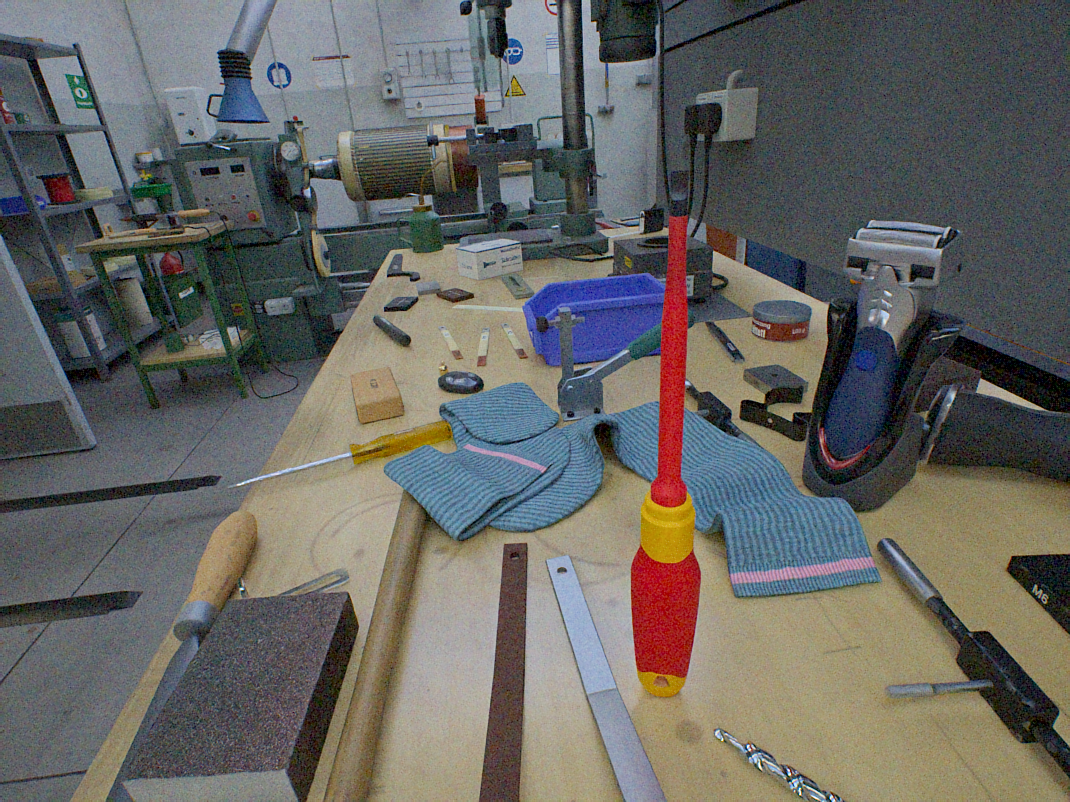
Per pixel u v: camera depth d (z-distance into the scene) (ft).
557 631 1.043
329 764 0.848
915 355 1.189
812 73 2.464
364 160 9.476
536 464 1.476
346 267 10.154
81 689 4.295
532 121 15.525
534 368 2.179
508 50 14.733
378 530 1.351
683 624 0.803
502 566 1.190
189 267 15.875
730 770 0.798
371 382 1.979
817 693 0.892
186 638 1.043
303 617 0.992
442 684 0.960
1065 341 1.514
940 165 1.853
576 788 0.792
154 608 5.025
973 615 1.001
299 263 10.030
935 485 1.344
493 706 0.889
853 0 2.156
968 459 1.315
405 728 0.892
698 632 1.017
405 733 0.885
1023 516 1.222
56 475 7.323
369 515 1.408
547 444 1.590
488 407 1.770
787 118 2.698
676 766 0.809
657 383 1.975
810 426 1.320
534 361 2.243
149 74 14.046
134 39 13.705
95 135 12.374
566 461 1.513
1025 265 1.602
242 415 8.562
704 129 3.039
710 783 0.784
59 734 3.961
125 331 8.444
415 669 0.991
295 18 13.913
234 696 0.857
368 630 1.010
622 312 2.108
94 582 5.393
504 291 3.234
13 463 7.711
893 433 1.182
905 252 1.083
